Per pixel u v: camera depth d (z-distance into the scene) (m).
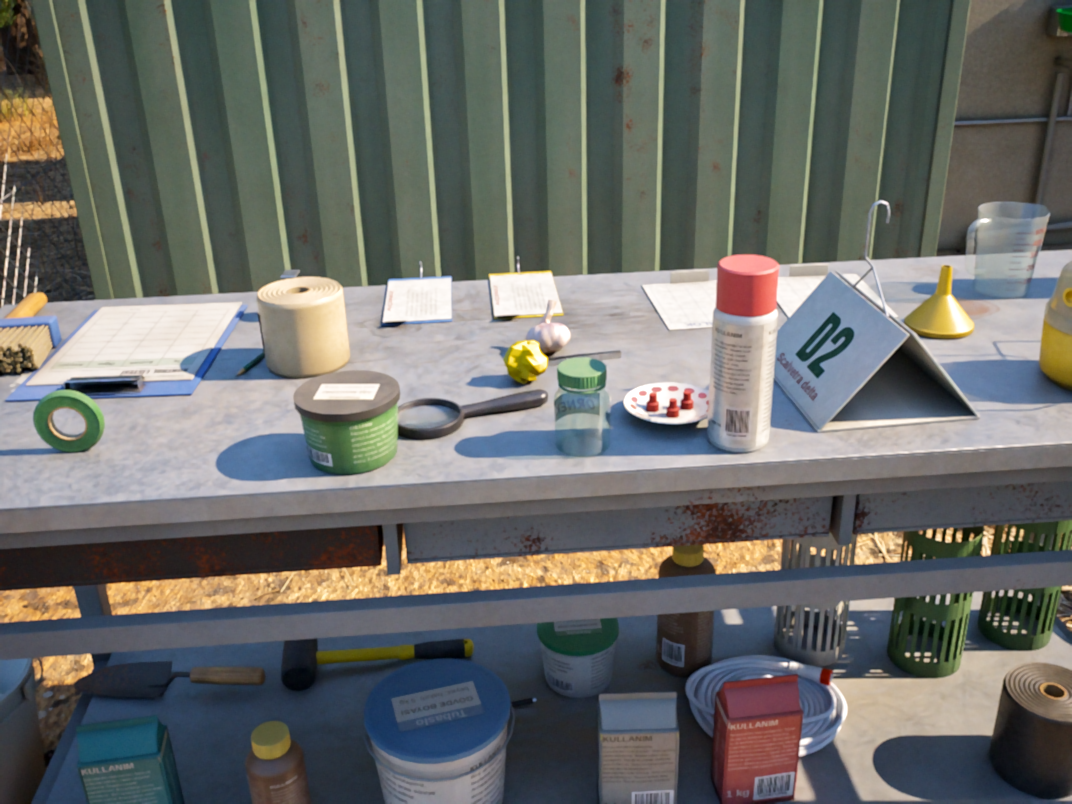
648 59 2.814
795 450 1.146
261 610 1.208
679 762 1.582
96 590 1.809
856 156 2.967
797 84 2.871
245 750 1.630
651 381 1.319
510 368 1.305
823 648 1.810
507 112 2.853
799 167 2.968
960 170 4.274
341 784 1.562
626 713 1.423
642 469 1.120
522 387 1.314
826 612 1.843
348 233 2.951
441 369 1.372
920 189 3.022
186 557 1.246
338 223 2.937
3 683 1.855
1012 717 1.489
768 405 1.131
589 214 2.998
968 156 4.252
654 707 1.424
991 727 1.629
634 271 3.061
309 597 2.323
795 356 1.298
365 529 1.248
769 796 1.500
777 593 1.236
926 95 2.911
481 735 1.408
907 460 1.140
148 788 1.423
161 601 2.327
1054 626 1.846
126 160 2.842
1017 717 1.479
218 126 2.823
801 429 1.191
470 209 2.953
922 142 2.964
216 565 1.254
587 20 2.775
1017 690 1.498
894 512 1.294
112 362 1.410
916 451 1.137
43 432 1.175
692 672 1.744
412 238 2.971
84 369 1.391
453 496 1.117
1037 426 1.181
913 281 1.626
